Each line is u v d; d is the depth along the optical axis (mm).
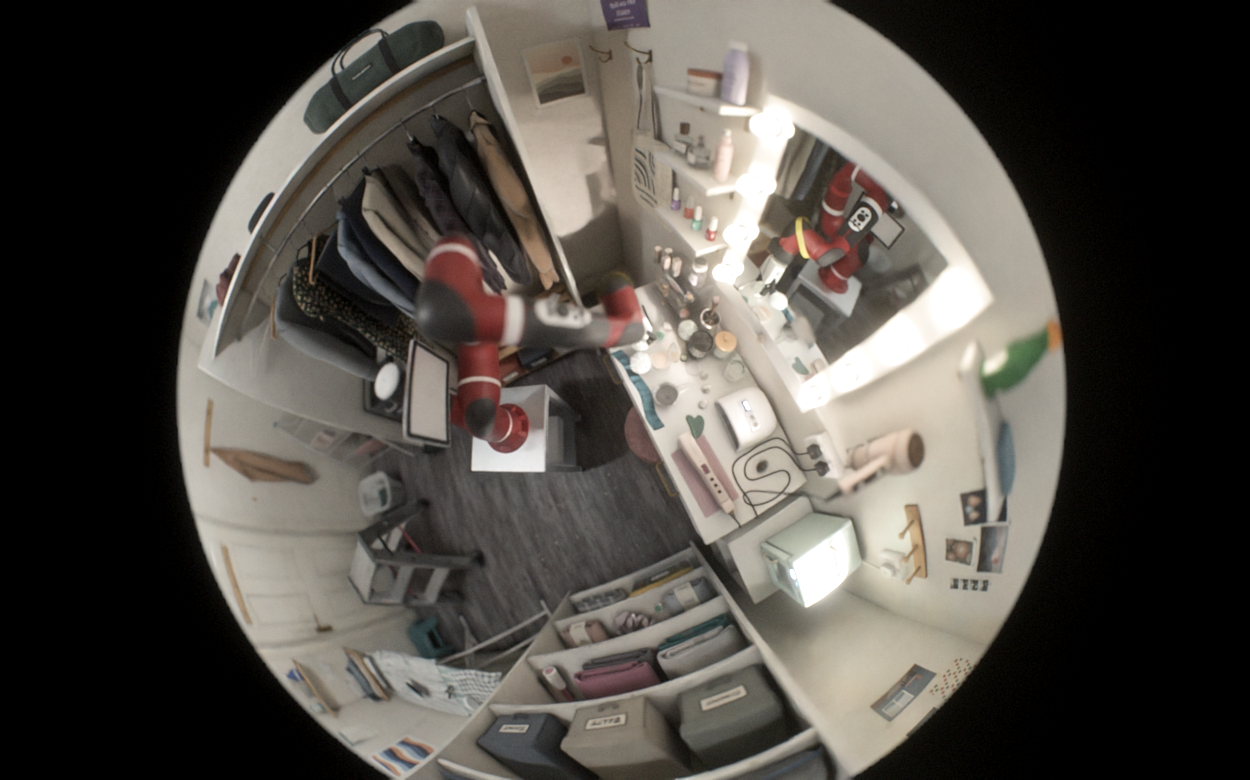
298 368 740
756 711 224
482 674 572
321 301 530
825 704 224
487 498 1607
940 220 115
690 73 261
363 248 526
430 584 1179
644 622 922
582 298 1977
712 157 518
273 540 458
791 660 502
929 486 292
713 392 917
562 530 1516
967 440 188
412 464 1721
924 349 240
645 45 312
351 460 1538
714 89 281
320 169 283
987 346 119
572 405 1739
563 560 1460
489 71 242
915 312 235
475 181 540
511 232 901
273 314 395
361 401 1238
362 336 907
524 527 1536
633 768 178
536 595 1375
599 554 1457
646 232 1204
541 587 1413
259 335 429
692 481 836
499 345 1447
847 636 435
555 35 328
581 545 1481
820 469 640
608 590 1309
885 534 444
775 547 708
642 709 328
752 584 752
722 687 343
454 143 443
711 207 663
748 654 394
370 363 933
